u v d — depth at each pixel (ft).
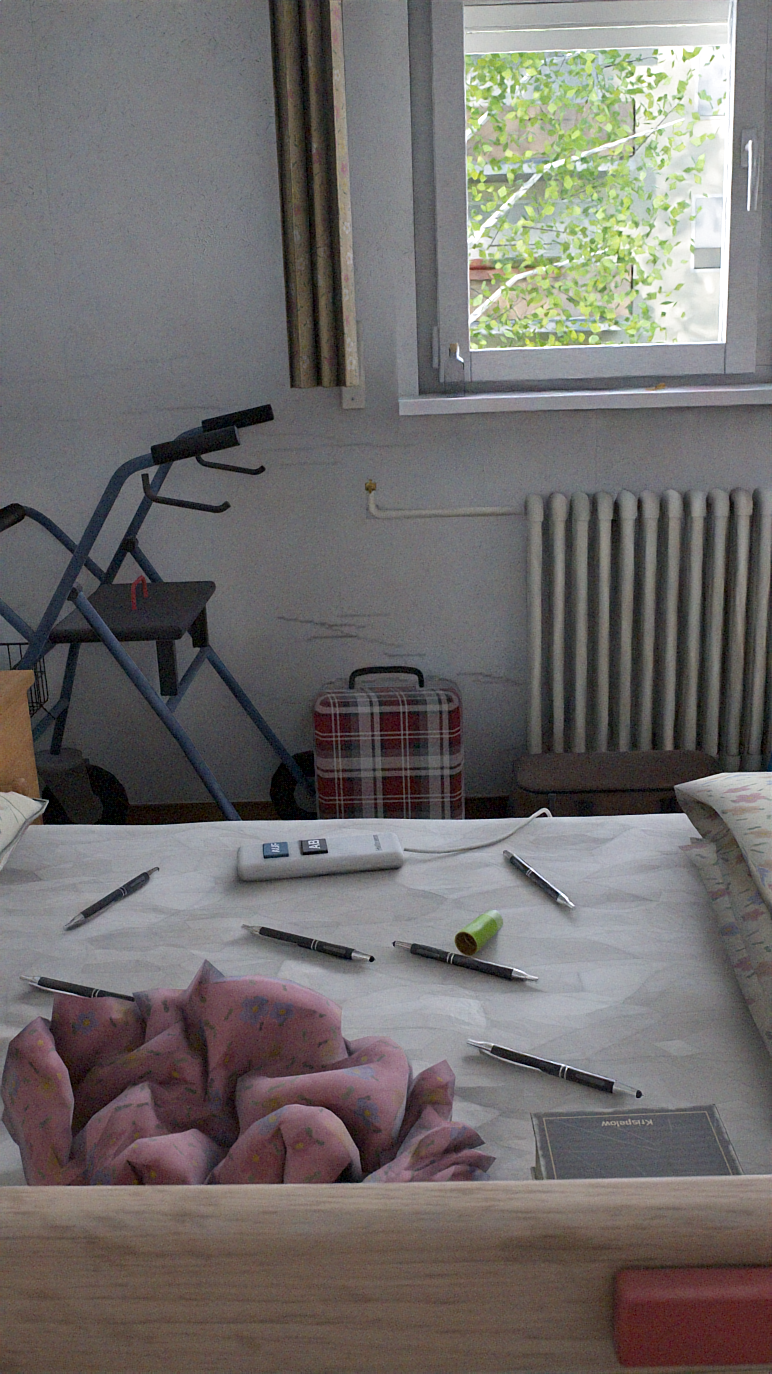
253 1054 2.813
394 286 7.838
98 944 3.702
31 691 7.835
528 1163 2.678
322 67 7.166
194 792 8.877
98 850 4.363
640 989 3.350
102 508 6.374
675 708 8.618
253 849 4.170
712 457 8.109
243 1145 2.368
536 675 8.168
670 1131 2.534
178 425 8.121
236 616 8.491
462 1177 2.524
